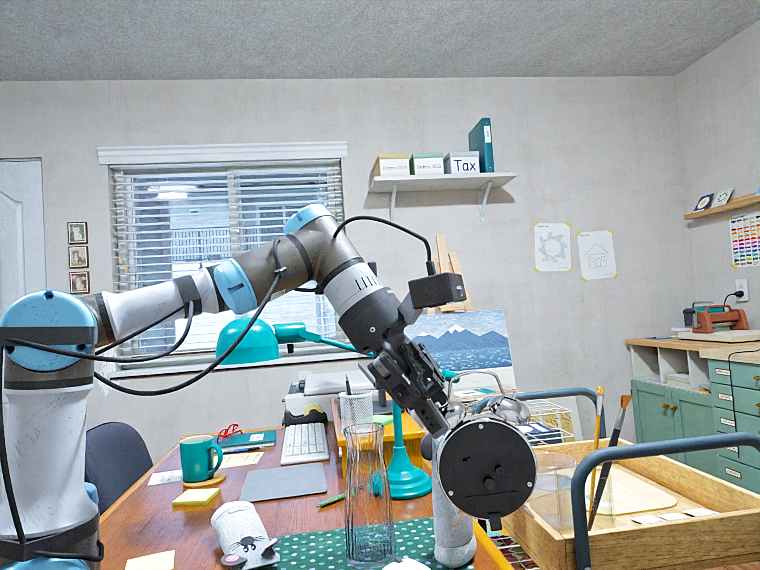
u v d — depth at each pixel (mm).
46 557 457
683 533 703
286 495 1123
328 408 1907
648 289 3062
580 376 2974
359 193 2861
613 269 3038
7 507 469
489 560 788
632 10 2393
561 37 2597
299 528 955
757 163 2621
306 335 1027
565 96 3060
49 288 2619
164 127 2740
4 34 2236
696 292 3093
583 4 2316
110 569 845
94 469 1294
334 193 2890
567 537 683
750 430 2032
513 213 2975
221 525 889
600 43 2688
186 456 1250
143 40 2359
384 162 2630
